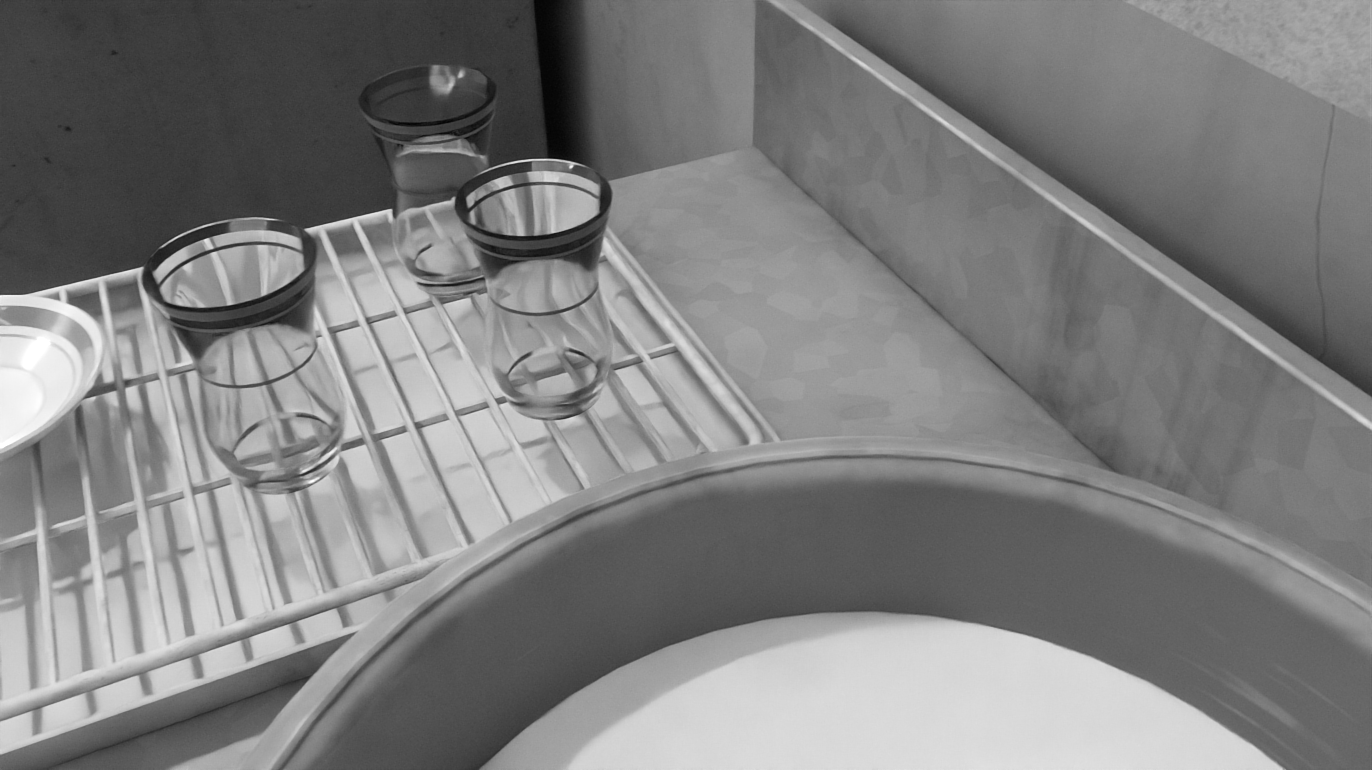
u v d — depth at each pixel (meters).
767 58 0.640
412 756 0.274
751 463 0.311
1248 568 0.285
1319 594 0.277
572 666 0.307
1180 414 0.430
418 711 0.274
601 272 0.579
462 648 0.281
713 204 0.637
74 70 0.869
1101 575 0.307
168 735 0.385
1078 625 0.316
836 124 0.594
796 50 0.610
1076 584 0.311
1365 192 0.385
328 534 0.448
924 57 0.584
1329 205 0.399
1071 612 0.315
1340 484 0.373
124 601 0.424
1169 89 0.448
